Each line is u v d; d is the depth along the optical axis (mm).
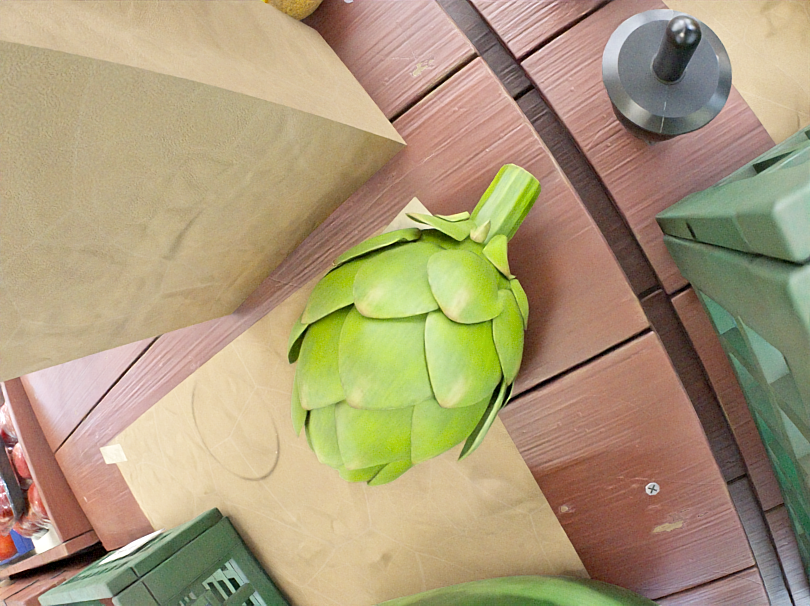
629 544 205
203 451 326
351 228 236
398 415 146
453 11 267
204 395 311
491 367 149
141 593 234
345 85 208
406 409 146
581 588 155
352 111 186
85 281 135
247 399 292
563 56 213
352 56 218
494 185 176
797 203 56
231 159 136
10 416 502
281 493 298
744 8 168
